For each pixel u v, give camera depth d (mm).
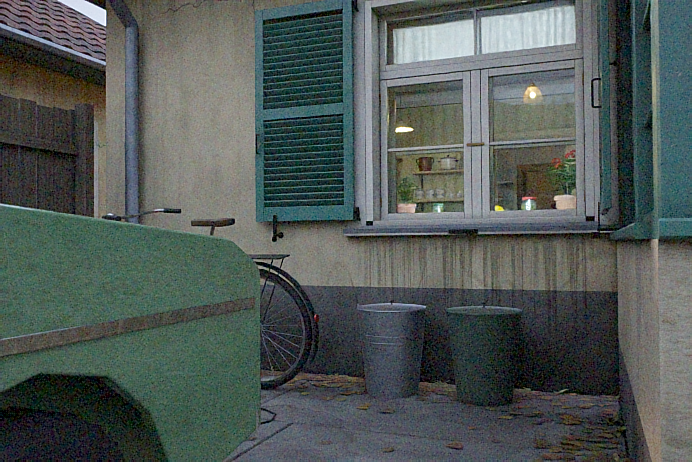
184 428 1271
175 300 1249
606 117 2624
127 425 1382
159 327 1202
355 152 3814
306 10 3881
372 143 3781
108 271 1077
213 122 4202
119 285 1102
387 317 3245
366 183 3789
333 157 3828
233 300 1447
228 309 1420
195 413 1307
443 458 2355
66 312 990
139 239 1152
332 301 3861
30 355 926
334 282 3857
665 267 1247
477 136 3689
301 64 3903
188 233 1295
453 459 2343
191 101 4270
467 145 3701
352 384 3580
